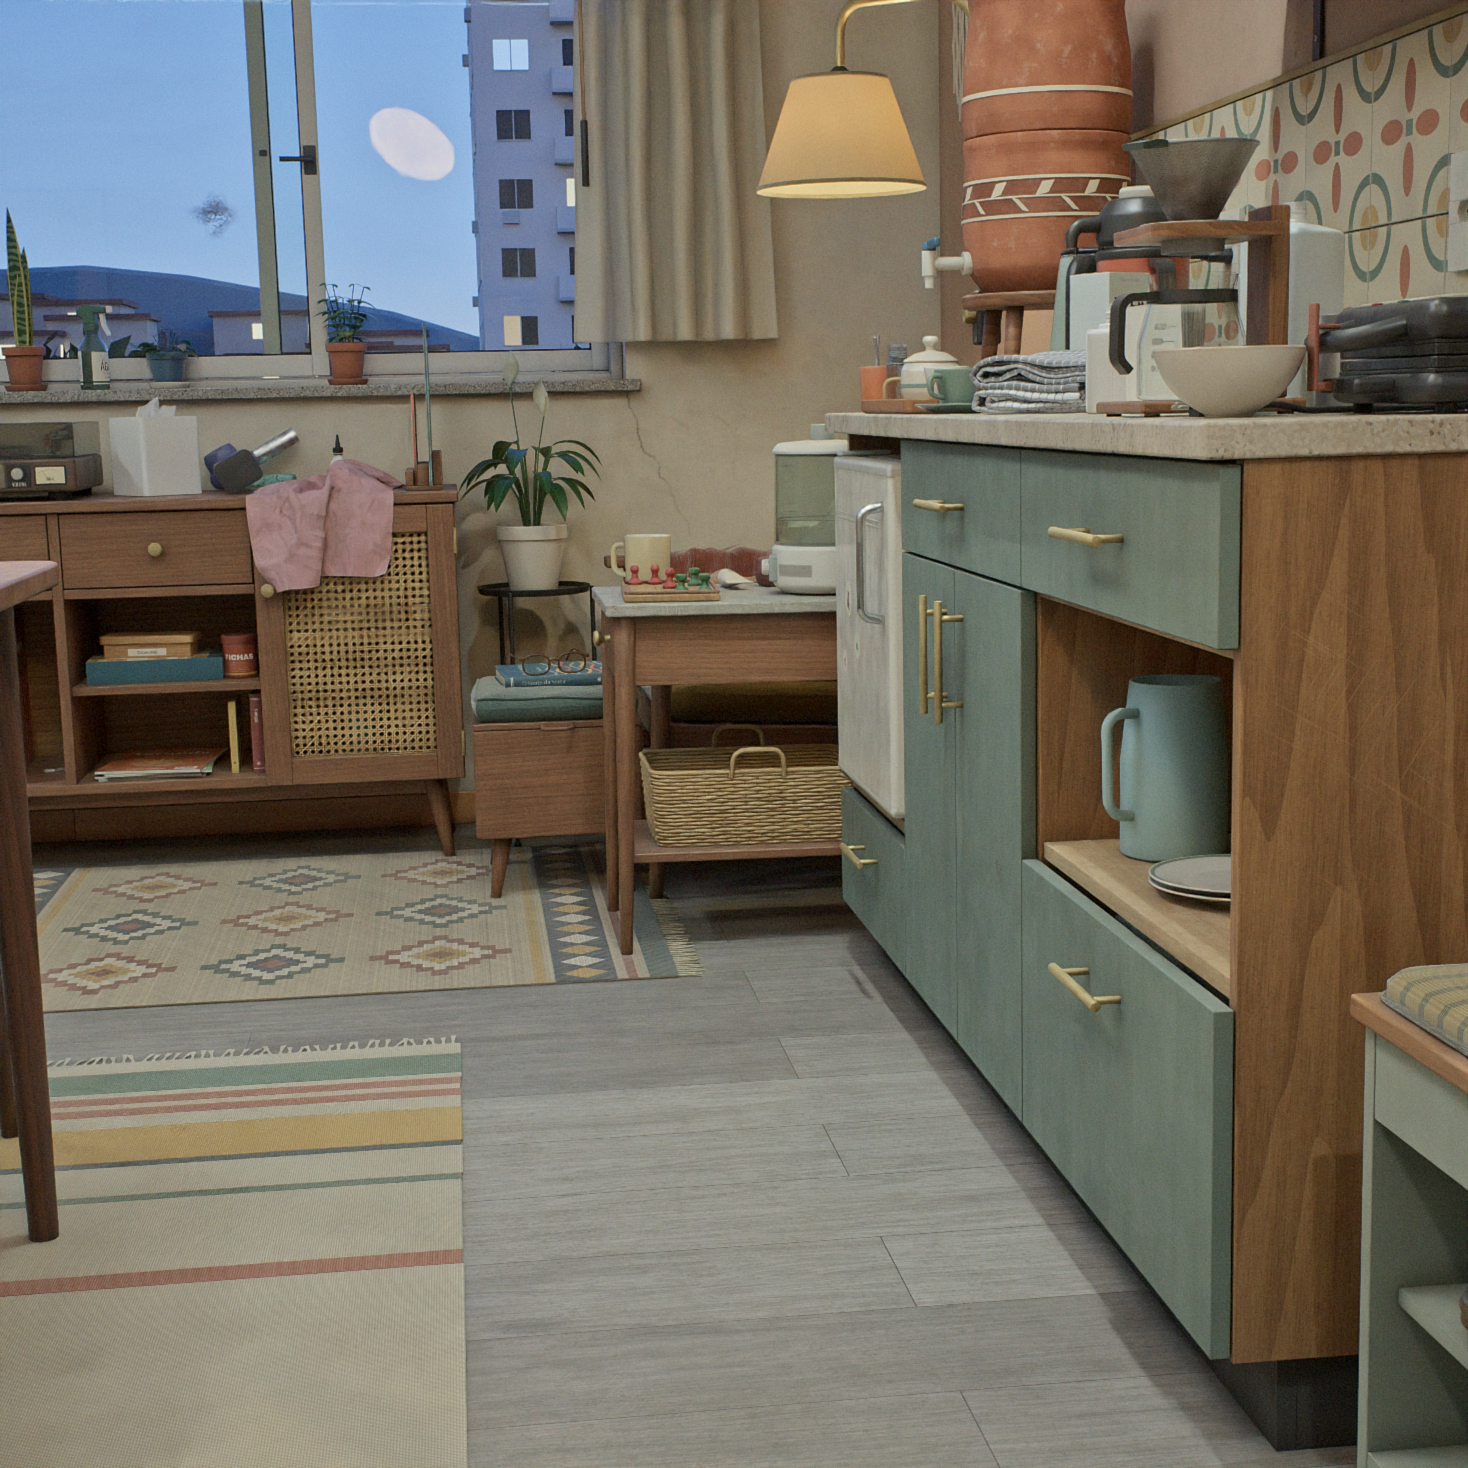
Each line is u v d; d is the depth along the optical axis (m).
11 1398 2.041
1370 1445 1.767
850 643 3.352
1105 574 2.056
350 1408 2.003
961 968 2.734
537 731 3.982
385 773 4.330
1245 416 1.898
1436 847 1.808
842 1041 3.114
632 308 4.638
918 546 2.882
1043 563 2.271
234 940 3.771
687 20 4.495
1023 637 2.379
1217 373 1.857
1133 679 2.319
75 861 4.489
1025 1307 2.198
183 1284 2.296
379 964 3.586
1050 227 3.182
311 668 4.291
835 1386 2.032
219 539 4.241
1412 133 2.405
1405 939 1.817
